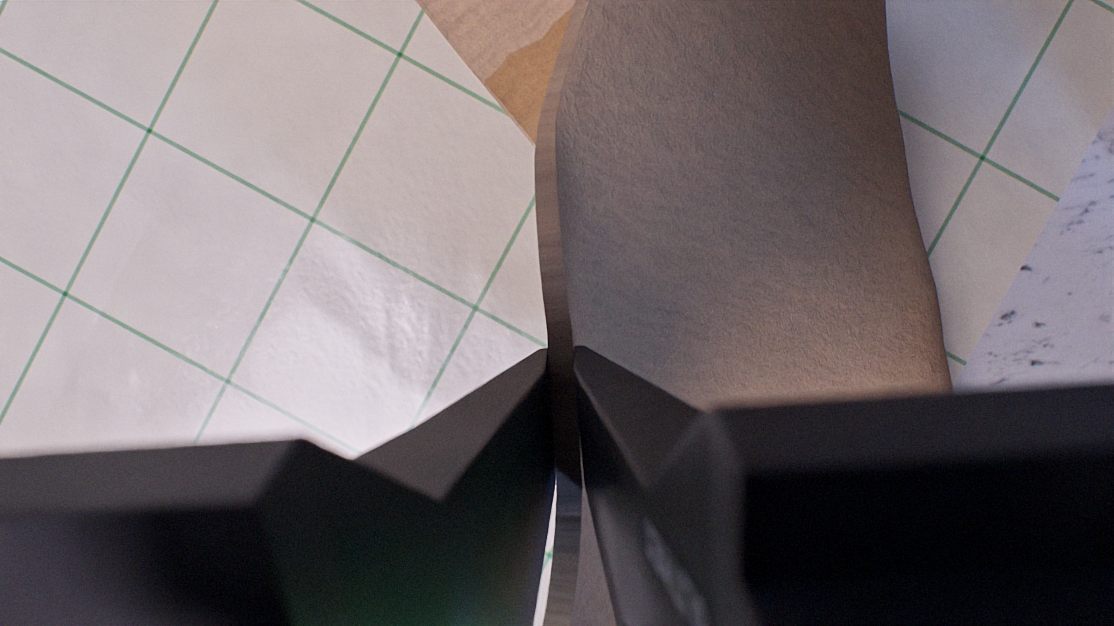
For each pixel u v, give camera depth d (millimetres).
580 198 119
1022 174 223
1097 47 222
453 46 215
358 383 228
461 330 227
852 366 162
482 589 65
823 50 152
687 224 138
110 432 229
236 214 226
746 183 144
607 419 72
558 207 109
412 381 227
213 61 224
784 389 155
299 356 227
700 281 143
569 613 95
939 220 224
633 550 64
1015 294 226
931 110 223
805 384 157
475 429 72
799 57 147
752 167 144
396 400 228
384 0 223
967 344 225
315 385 228
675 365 142
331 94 224
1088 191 224
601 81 118
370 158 225
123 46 224
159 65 224
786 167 149
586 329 126
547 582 229
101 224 226
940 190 224
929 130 223
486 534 67
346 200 225
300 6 223
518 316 226
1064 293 225
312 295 227
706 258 143
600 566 128
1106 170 224
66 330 228
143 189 226
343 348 227
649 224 133
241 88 224
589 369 93
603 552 88
